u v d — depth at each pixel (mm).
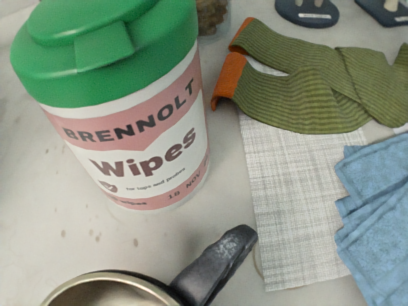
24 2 403
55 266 236
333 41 371
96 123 150
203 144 231
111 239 249
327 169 265
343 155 271
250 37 354
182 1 139
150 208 244
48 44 126
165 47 132
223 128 303
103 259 239
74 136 164
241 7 429
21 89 374
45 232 255
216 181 272
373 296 176
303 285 213
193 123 197
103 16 121
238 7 429
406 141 254
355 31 384
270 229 240
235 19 410
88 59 110
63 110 143
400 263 178
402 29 390
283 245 232
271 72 339
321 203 248
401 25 389
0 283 225
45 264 237
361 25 394
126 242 246
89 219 260
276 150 281
